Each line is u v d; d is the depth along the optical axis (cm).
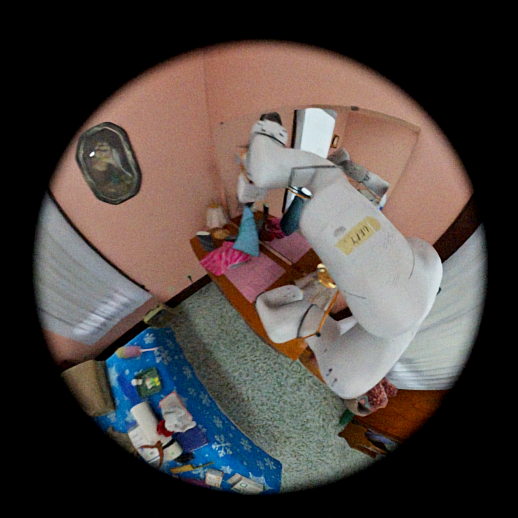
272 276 78.8
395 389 34.7
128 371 46.4
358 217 8.1
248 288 73.2
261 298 36.6
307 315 25.8
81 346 48.4
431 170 11.3
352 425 51.2
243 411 76.9
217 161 77.9
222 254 77.9
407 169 16.9
